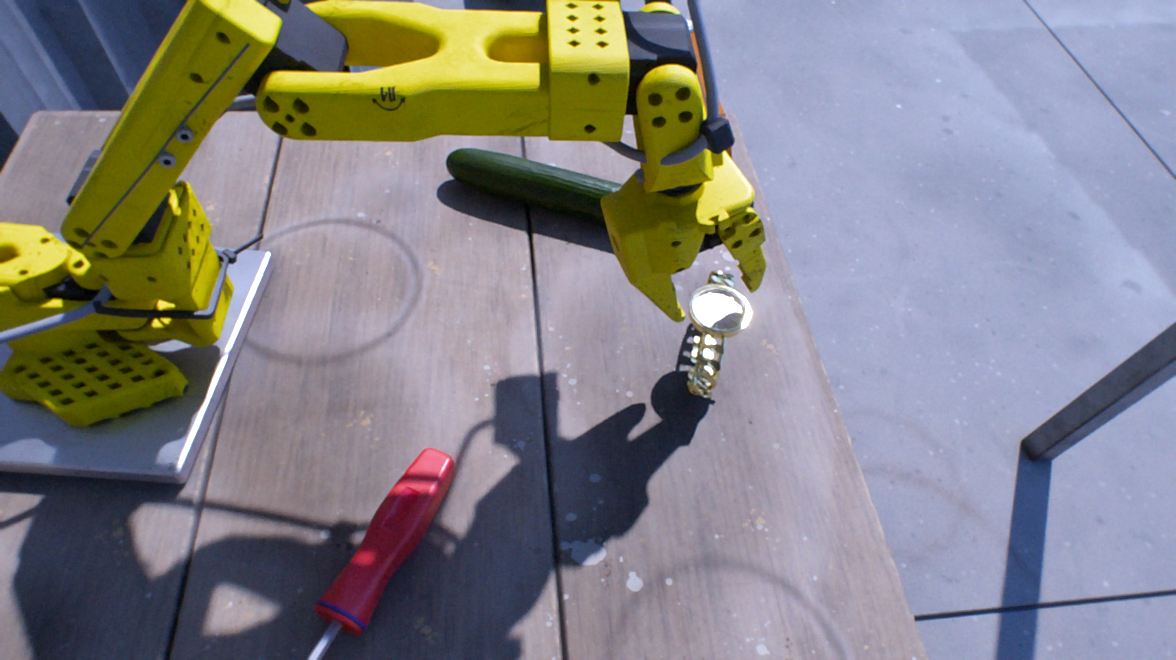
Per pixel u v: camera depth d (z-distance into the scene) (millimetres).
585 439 402
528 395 417
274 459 380
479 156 491
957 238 1778
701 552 370
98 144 509
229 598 337
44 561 341
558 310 455
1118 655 1206
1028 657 1192
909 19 2388
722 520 381
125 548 347
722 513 383
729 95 2049
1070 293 1699
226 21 220
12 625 323
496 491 380
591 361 434
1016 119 2101
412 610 341
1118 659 1202
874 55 2239
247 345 420
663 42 256
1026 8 2501
